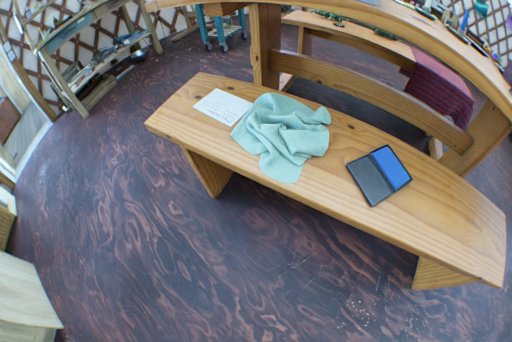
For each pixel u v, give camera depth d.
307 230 0.780
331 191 0.377
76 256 0.724
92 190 0.931
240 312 0.631
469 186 0.345
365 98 0.738
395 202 0.353
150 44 2.002
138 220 0.833
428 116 0.595
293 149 0.403
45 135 1.344
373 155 0.398
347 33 0.819
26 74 0.802
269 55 0.807
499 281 0.171
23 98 2.087
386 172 0.374
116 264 0.721
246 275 0.705
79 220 0.834
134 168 0.987
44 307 0.458
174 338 0.567
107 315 0.586
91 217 0.844
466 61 0.161
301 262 0.717
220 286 0.685
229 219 0.823
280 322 0.603
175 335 0.575
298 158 0.413
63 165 1.063
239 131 0.456
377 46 0.779
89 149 1.108
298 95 1.197
